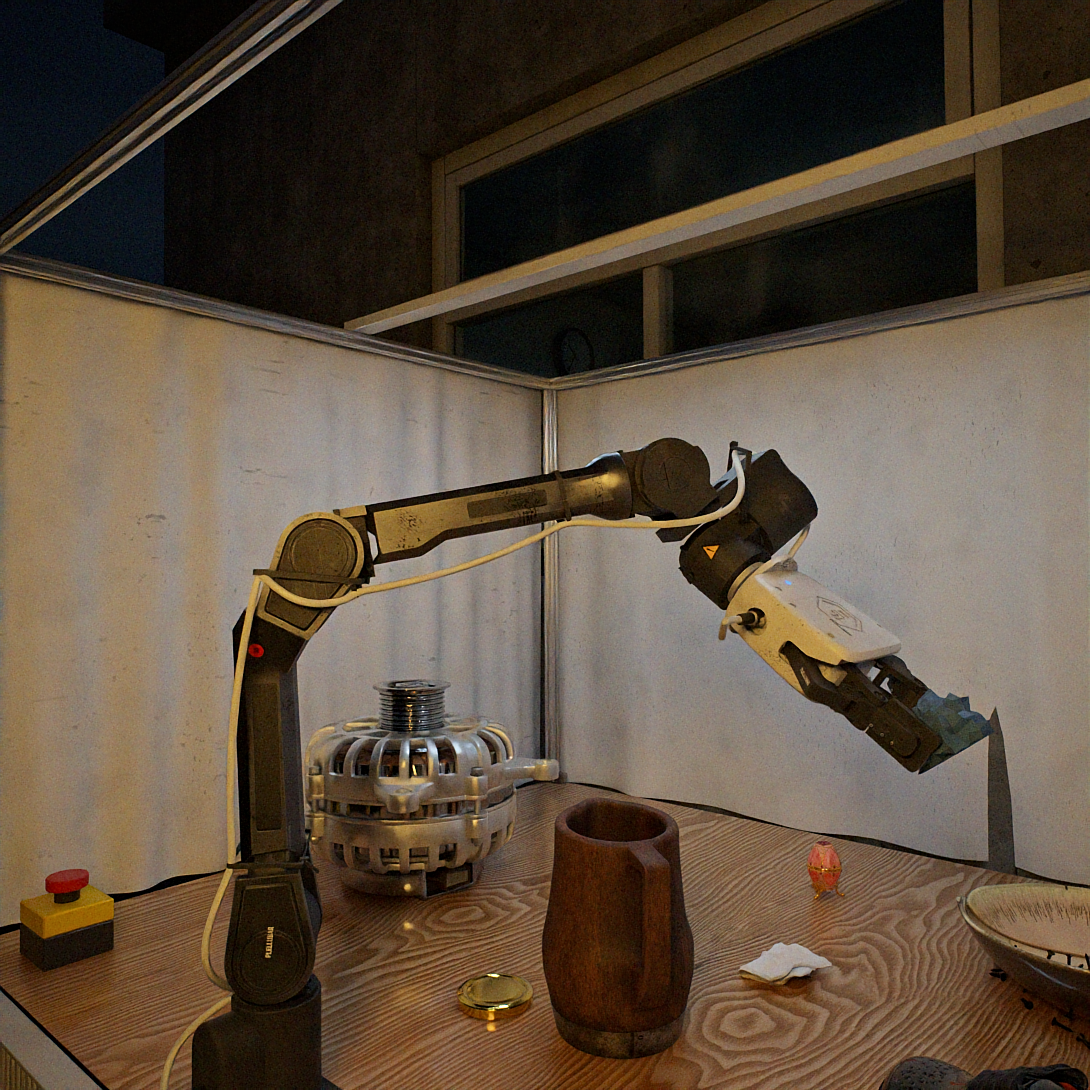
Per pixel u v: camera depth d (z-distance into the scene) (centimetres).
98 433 106.0
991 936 76.5
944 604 118.9
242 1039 60.2
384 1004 78.8
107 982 83.4
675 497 67.3
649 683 150.0
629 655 151.9
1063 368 109.8
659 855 68.1
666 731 148.5
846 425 128.6
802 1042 72.0
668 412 149.6
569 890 71.8
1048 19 112.5
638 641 151.1
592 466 67.9
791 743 131.9
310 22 53.1
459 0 187.5
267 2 53.2
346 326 129.4
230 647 116.6
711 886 107.4
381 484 135.8
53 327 101.7
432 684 115.2
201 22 264.6
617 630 154.2
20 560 98.8
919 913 98.6
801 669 59.7
